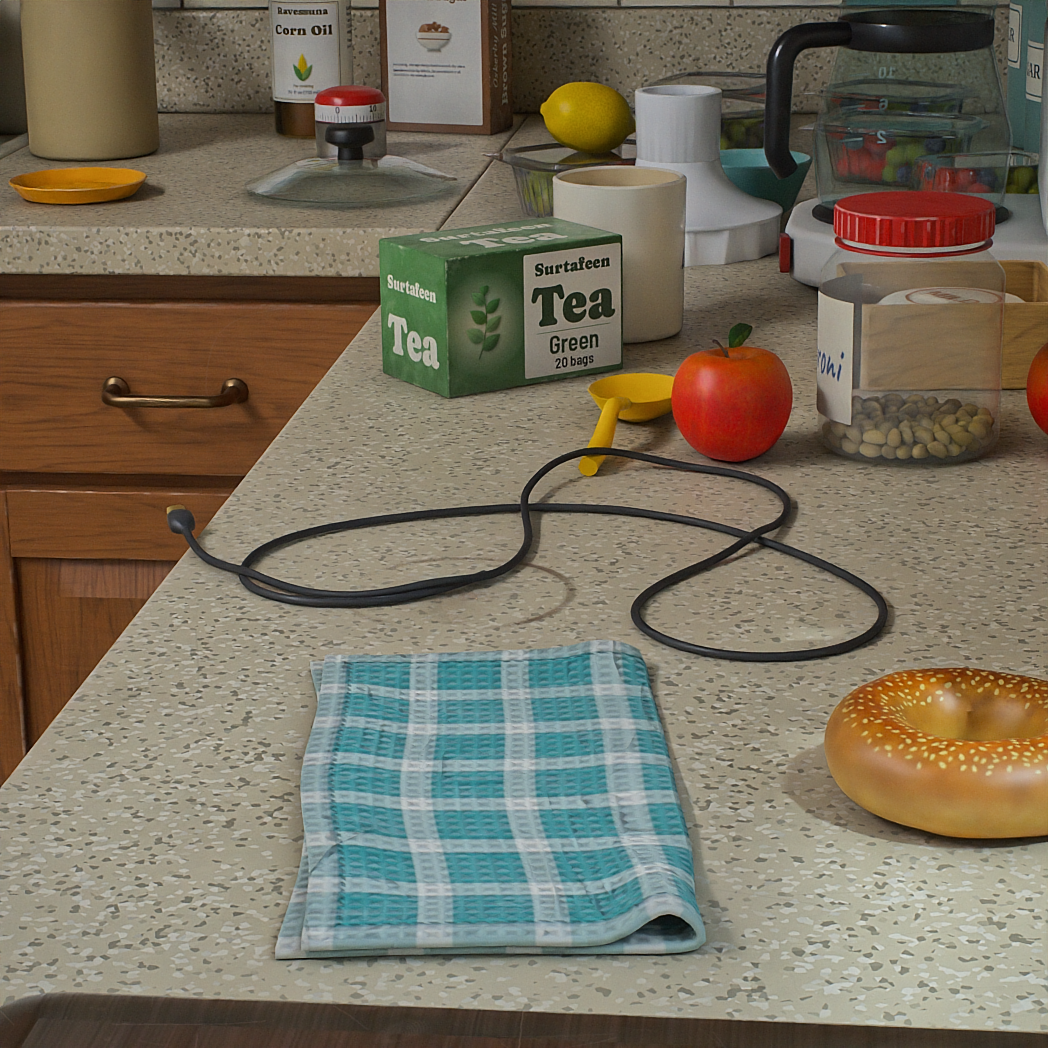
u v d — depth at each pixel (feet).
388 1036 2.450
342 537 4.001
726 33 8.246
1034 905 2.720
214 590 3.762
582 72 8.333
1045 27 5.836
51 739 3.212
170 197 6.976
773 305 5.562
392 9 7.957
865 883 2.778
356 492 4.238
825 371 4.379
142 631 3.594
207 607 3.689
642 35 8.278
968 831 2.840
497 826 2.894
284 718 3.269
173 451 6.827
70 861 2.862
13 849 2.895
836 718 2.969
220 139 7.966
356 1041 2.442
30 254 6.616
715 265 5.985
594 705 3.247
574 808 2.940
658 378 4.739
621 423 4.634
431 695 3.290
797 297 5.637
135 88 7.578
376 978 2.582
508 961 2.614
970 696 3.042
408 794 2.982
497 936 2.610
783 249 5.678
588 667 3.353
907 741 2.871
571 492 4.219
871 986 2.550
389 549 3.939
